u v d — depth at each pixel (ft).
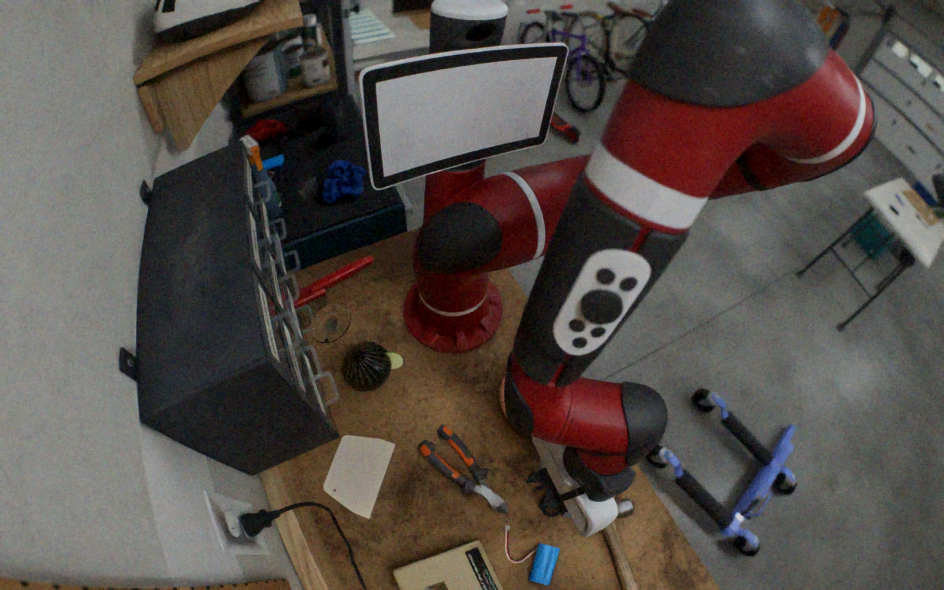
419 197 7.184
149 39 1.087
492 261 1.729
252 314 1.096
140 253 1.075
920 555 5.446
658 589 2.069
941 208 8.876
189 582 0.703
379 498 2.024
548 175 1.743
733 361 6.805
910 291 10.062
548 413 1.361
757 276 8.140
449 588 1.693
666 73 0.634
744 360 6.875
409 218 6.873
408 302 2.655
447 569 1.741
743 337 7.146
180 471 0.957
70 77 0.481
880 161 16.367
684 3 0.567
